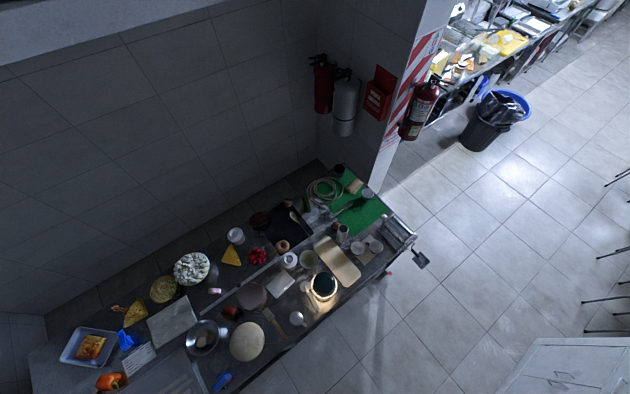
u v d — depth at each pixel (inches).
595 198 111.91
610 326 85.91
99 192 65.31
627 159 123.74
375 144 76.88
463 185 113.99
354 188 70.08
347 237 63.70
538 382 67.26
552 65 162.60
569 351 68.50
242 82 68.05
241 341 50.13
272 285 57.27
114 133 57.45
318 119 98.32
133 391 47.20
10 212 55.86
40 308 80.98
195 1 30.66
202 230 100.50
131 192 71.16
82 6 25.37
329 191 70.34
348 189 69.83
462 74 96.88
